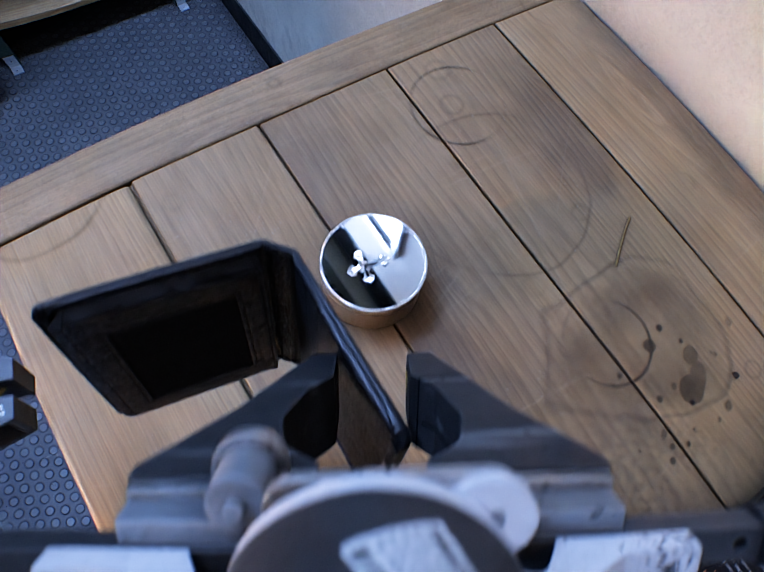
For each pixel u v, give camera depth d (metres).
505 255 0.430
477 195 0.447
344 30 1.050
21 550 0.106
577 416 0.390
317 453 0.174
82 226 0.405
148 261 0.400
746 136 0.469
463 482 0.099
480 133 0.470
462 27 0.512
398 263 0.375
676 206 0.463
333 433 0.180
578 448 0.131
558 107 0.488
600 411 0.393
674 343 0.417
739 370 0.414
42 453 1.152
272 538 0.084
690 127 0.496
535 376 0.397
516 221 0.442
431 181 0.448
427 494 0.090
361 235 0.380
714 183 0.476
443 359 0.395
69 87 1.491
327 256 0.372
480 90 0.486
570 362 0.404
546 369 0.400
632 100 0.500
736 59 0.442
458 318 0.407
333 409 0.178
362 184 0.441
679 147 0.486
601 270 0.433
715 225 0.460
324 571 0.072
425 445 0.176
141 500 0.115
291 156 0.444
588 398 0.395
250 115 0.454
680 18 0.465
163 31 1.590
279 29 1.356
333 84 0.473
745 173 0.488
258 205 0.425
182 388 0.258
